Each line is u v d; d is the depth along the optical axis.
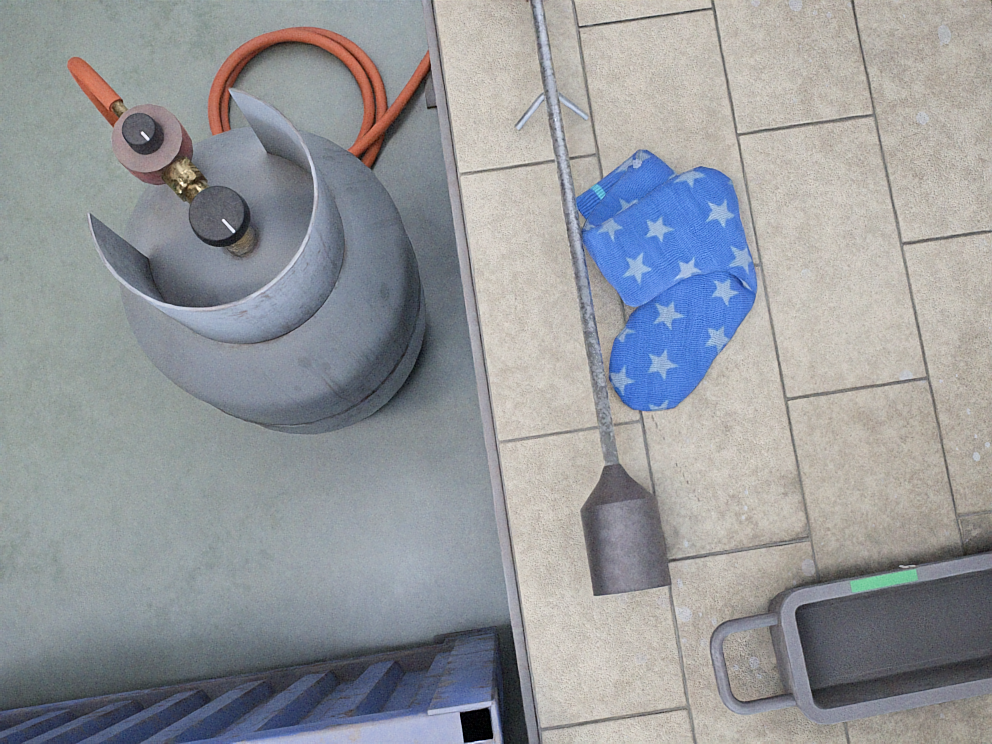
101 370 1.431
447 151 0.902
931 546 0.845
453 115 0.895
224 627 1.385
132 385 1.429
